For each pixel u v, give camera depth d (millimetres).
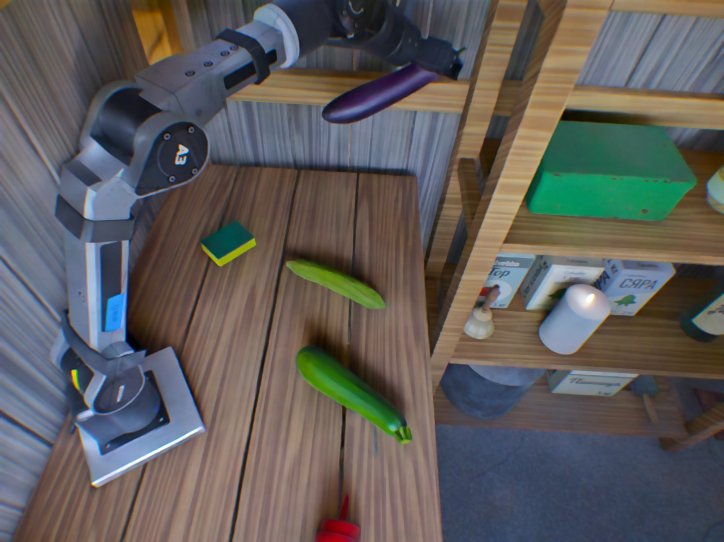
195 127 381
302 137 964
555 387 1400
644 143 749
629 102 832
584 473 1416
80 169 375
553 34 465
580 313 945
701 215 779
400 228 867
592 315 943
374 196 921
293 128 947
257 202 898
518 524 1320
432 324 1118
